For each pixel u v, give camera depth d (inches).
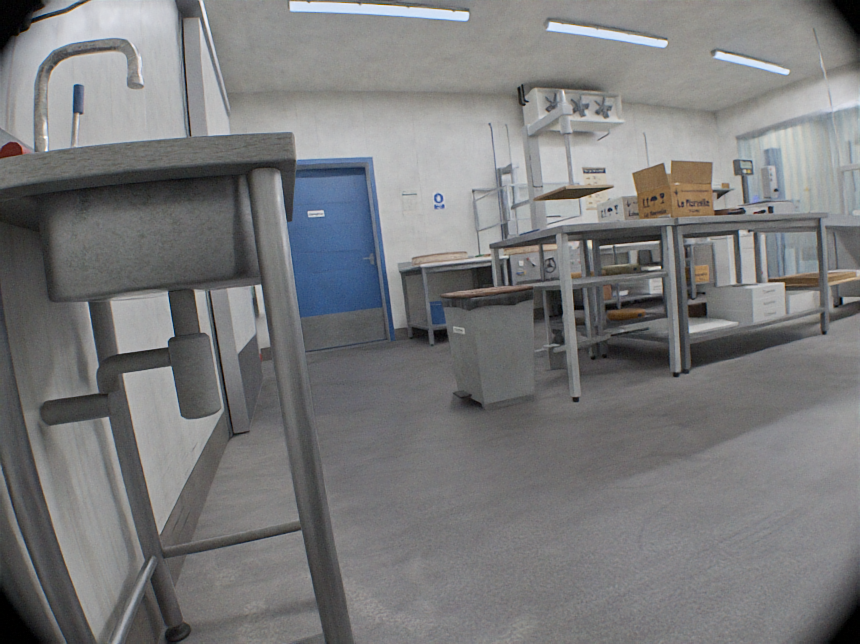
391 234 206.67
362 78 186.08
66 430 26.00
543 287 93.18
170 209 19.89
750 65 189.98
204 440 65.54
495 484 56.19
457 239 217.37
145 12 54.75
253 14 128.97
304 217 201.82
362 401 104.99
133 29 49.01
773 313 106.77
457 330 92.78
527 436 71.23
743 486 46.66
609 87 221.94
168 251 19.98
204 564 43.86
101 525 28.13
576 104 214.26
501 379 87.59
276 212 20.44
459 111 214.10
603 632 30.13
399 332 210.47
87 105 34.60
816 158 310.51
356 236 209.88
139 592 27.37
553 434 70.76
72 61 31.14
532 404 87.75
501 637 31.14
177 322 25.60
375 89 198.94
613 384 94.99
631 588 34.27
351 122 197.90
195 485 55.67
